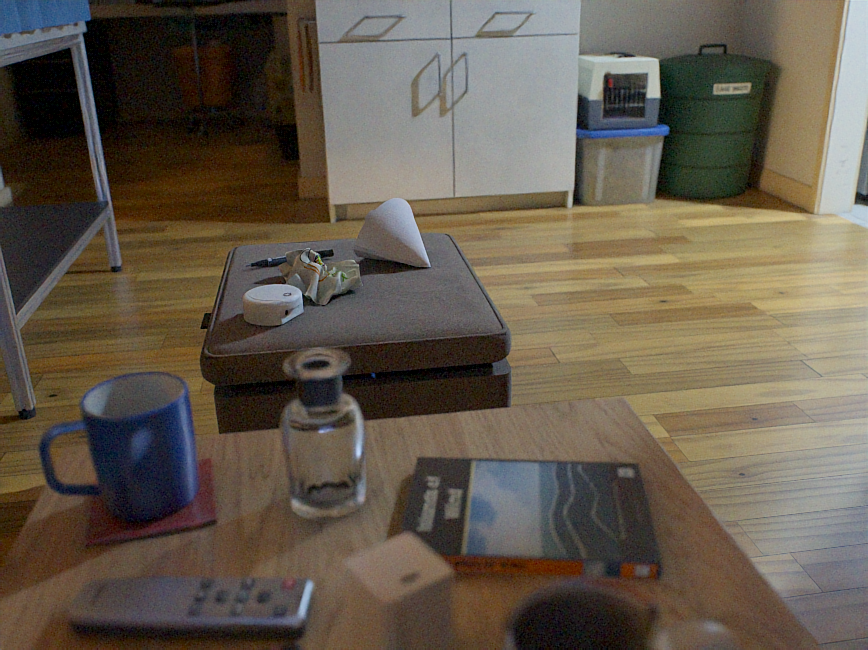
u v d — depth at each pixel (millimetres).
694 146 3259
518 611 427
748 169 3363
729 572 608
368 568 495
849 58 2881
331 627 566
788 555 1283
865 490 1439
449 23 2917
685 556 626
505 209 3259
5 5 1710
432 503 673
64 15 2122
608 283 2443
